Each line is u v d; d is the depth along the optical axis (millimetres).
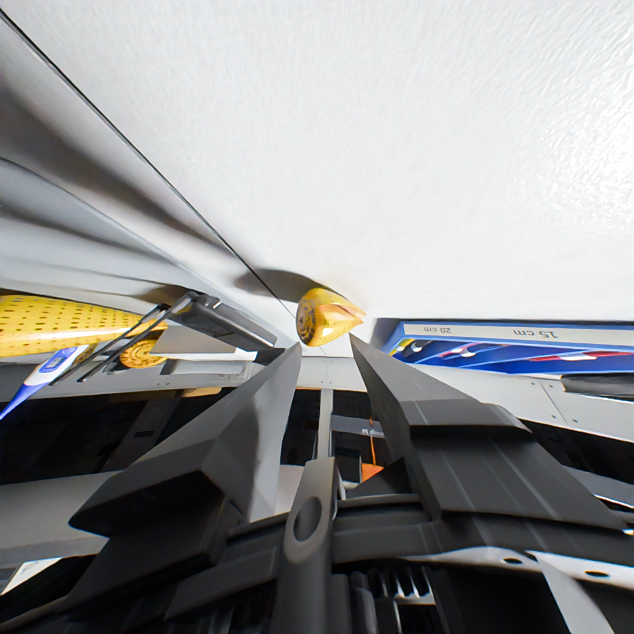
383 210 88
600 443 2950
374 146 68
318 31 53
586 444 2997
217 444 56
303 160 73
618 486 408
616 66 61
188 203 97
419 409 51
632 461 2747
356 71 57
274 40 55
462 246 108
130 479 53
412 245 107
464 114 64
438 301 171
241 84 61
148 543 57
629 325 193
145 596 57
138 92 67
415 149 69
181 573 55
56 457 3551
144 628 56
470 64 57
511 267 125
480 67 58
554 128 69
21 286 191
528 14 53
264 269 137
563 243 109
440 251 112
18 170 94
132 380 642
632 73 62
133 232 118
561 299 160
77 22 60
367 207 87
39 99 74
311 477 53
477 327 205
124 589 54
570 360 286
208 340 280
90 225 115
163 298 197
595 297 156
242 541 58
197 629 51
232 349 275
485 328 203
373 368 72
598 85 63
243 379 579
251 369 592
